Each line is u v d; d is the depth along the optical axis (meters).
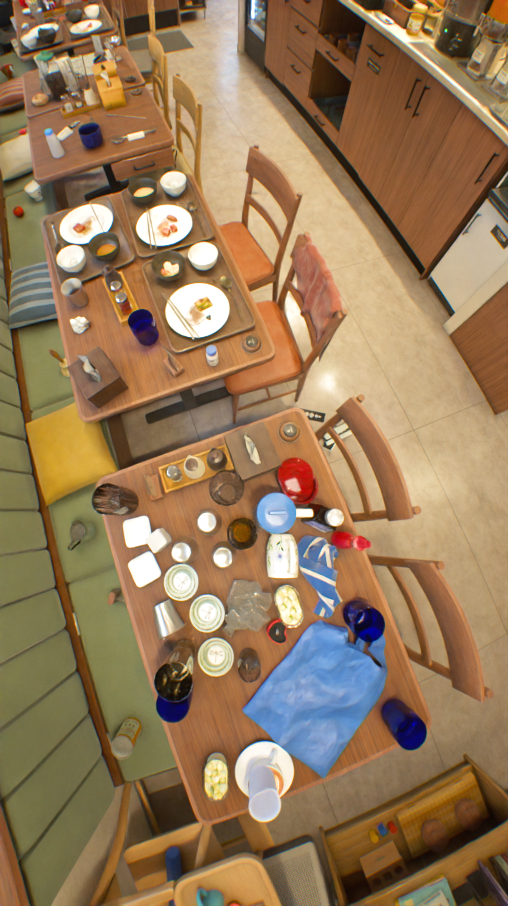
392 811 1.162
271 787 0.591
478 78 1.189
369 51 1.516
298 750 0.703
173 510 0.876
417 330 1.855
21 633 0.829
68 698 0.884
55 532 1.135
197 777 0.701
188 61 2.725
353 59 1.734
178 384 0.975
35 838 0.591
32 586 0.939
